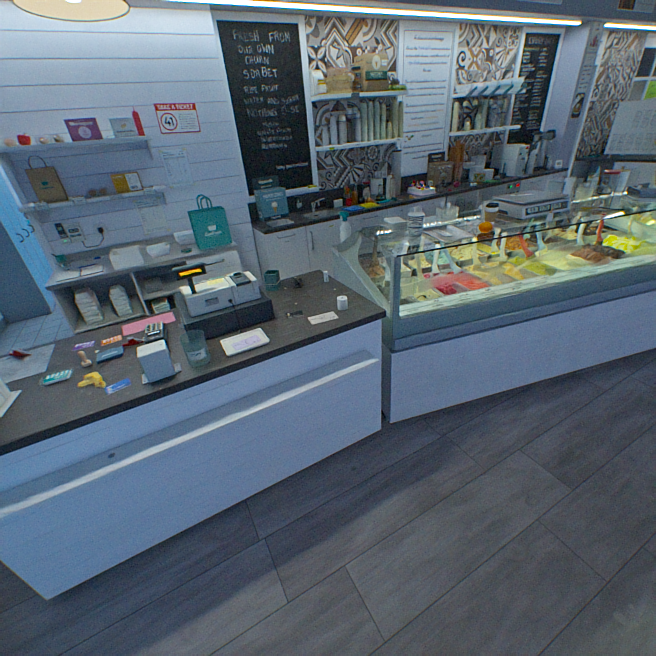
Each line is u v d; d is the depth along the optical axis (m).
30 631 1.393
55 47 2.340
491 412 2.212
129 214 2.955
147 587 1.497
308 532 1.645
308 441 1.800
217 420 1.355
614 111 5.833
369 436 2.124
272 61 3.118
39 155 2.528
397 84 3.634
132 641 1.337
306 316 1.642
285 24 3.047
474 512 1.663
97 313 2.725
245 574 1.509
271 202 3.472
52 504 1.255
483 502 1.702
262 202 3.427
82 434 1.198
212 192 3.197
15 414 1.188
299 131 3.490
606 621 1.272
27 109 2.400
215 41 2.740
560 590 1.366
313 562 1.529
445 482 1.813
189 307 1.472
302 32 3.122
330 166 3.816
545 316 2.036
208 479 1.573
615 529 1.544
